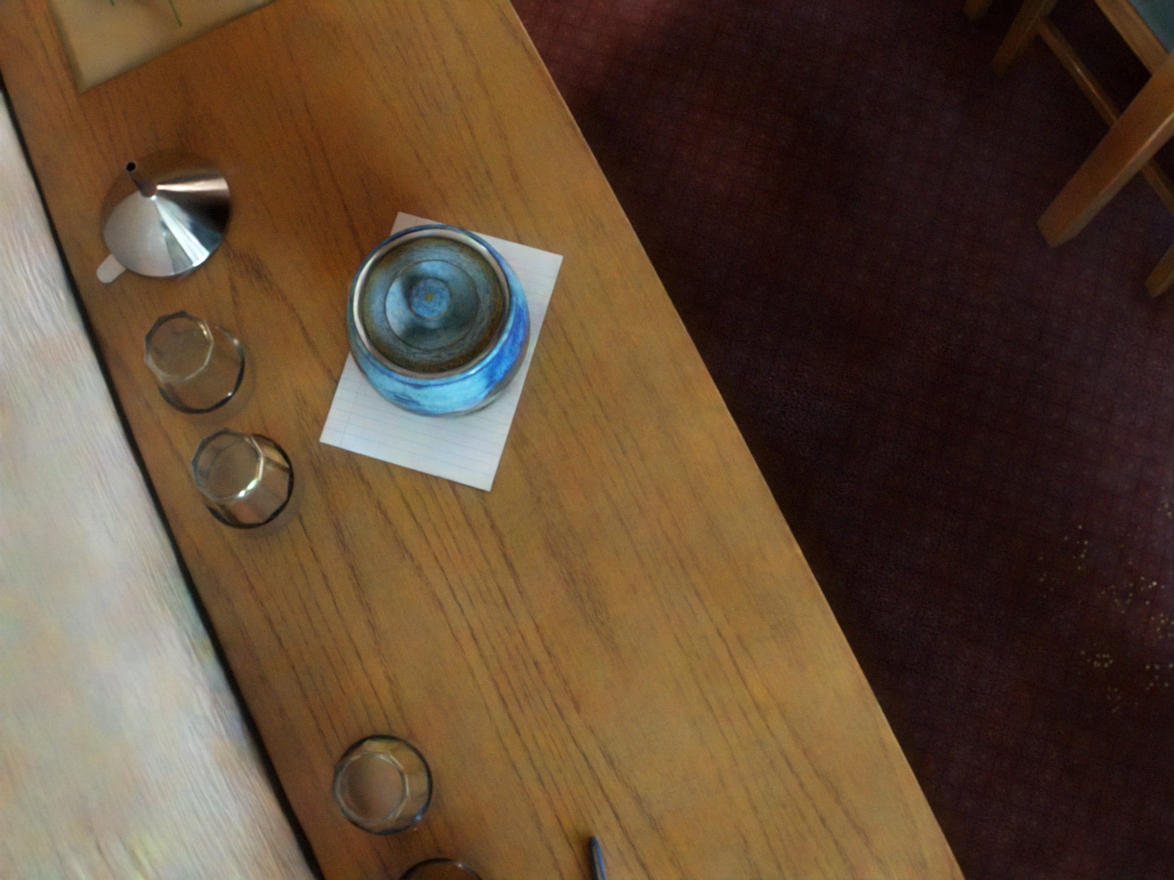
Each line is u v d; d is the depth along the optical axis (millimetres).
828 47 2166
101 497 953
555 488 1113
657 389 1131
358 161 1176
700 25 2174
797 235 2093
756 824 1053
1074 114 2142
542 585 1095
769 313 2065
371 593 1094
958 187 2112
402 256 1040
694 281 2076
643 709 1073
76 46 1205
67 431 937
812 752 1065
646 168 2117
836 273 2079
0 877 508
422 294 1016
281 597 1093
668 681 1078
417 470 1116
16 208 1067
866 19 2178
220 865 816
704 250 2087
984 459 2015
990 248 2089
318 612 1090
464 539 1103
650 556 1100
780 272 2079
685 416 1126
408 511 1108
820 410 2032
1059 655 1949
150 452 1119
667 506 1109
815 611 1090
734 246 2089
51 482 839
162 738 829
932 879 1042
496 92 1191
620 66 2156
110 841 652
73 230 1164
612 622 1089
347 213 1166
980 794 1905
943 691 1939
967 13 2173
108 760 709
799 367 2046
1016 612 1964
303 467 1117
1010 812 1898
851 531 1991
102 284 1152
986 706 1933
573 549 1102
